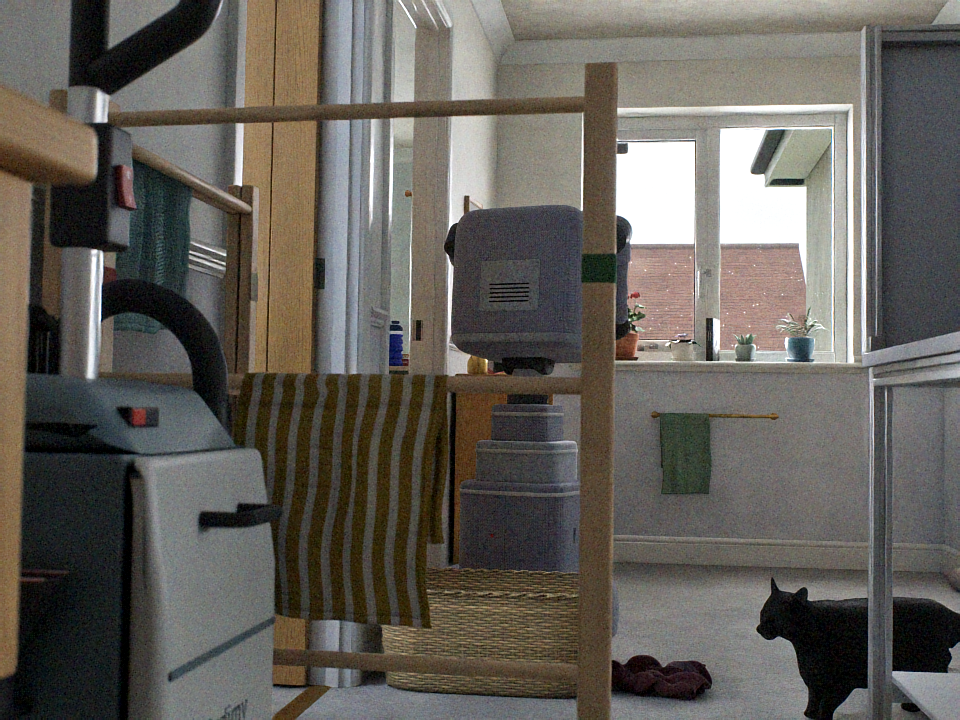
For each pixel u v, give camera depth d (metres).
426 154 4.001
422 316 3.977
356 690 2.755
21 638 0.762
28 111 0.460
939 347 1.552
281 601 1.171
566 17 4.942
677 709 2.624
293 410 1.178
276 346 2.807
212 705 0.872
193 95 1.799
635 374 5.203
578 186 5.279
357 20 2.861
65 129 0.490
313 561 1.164
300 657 1.168
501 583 3.076
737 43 5.160
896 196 2.059
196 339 1.076
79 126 0.503
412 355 3.976
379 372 3.056
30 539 0.799
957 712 1.734
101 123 0.918
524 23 5.028
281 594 1.171
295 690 2.745
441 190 3.988
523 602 2.700
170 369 1.723
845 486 5.051
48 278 1.257
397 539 1.158
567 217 3.432
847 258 5.239
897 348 1.788
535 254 3.445
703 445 5.088
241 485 0.964
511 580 3.072
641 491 5.175
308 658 1.167
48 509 0.798
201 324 1.083
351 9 2.852
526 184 5.314
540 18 4.960
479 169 4.803
